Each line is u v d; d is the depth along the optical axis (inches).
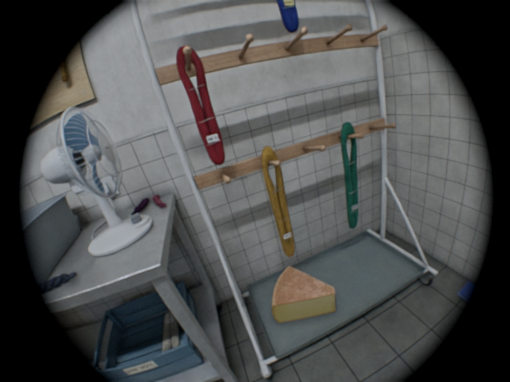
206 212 30.81
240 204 40.74
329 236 51.21
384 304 36.92
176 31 28.15
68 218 26.68
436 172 36.50
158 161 33.54
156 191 35.01
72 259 22.00
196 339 22.50
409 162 41.80
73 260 21.71
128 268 17.93
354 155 32.21
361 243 46.83
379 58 31.08
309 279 35.36
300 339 30.98
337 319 32.38
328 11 33.47
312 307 32.82
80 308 37.21
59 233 23.74
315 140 31.91
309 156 41.95
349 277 39.35
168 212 27.98
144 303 35.77
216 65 24.33
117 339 32.76
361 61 38.72
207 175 28.55
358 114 42.27
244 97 34.59
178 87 31.02
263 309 37.79
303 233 48.24
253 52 25.06
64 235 24.73
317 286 33.53
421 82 32.81
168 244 22.22
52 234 22.23
